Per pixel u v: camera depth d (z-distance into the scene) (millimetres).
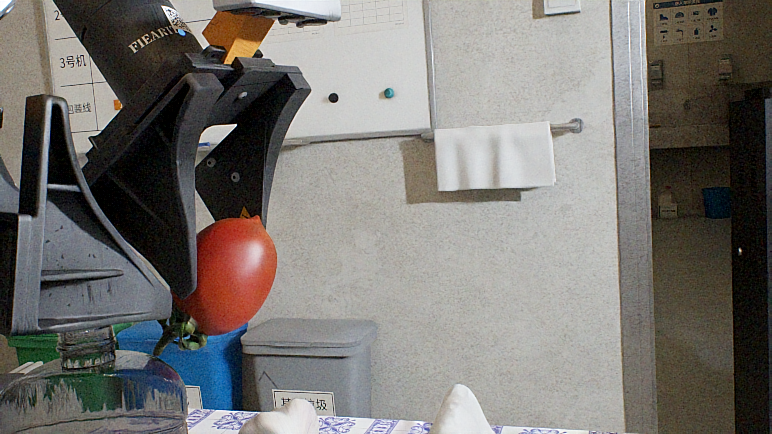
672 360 2998
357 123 2030
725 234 5883
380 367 2115
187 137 376
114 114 2264
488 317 2000
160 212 400
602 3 1813
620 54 1809
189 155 384
